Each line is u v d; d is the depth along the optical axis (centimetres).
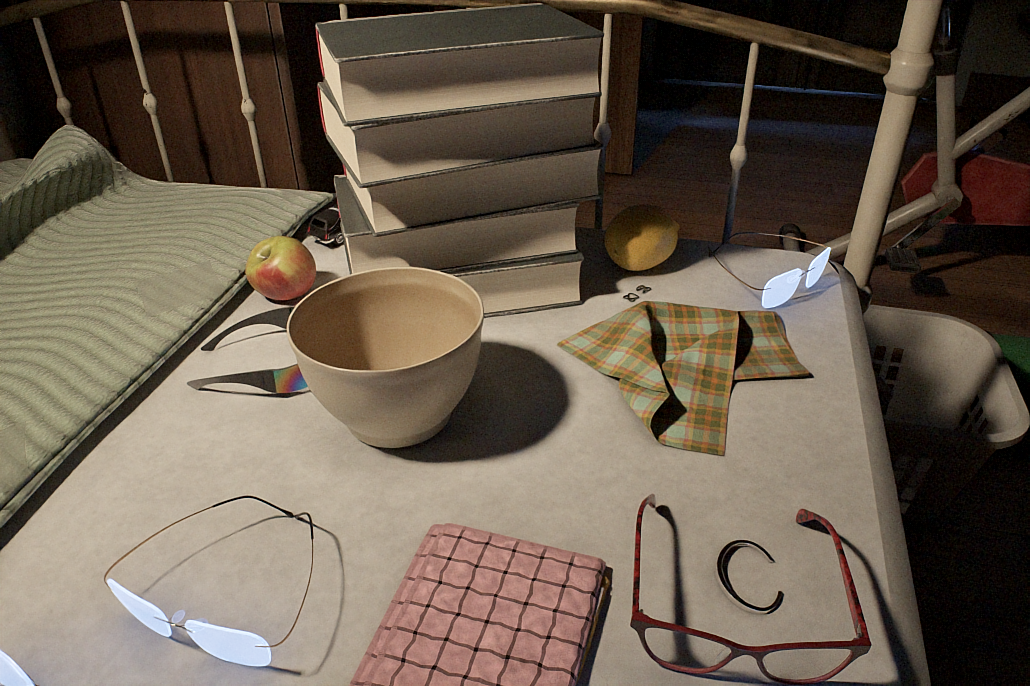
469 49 63.5
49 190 94.8
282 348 76.6
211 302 79.9
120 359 71.2
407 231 72.5
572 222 79.1
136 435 65.8
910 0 79.0
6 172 106.3
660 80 379.2
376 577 52.9
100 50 122.8
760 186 266.3
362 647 48.4
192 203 101.5
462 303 66.7
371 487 60.5
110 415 68.2
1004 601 122.2
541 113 70.9
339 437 65.6
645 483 60.5
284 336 78.4
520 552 53.1
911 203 190.9
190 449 64.3
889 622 49.1
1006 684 109.9
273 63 116.0
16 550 54.9
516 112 69.7
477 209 74.4
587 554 54.6
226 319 81.4
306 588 52.3
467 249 77.4
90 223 96.9
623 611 50.5
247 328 79.8
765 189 264.1
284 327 78.2
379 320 70.2
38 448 60.9
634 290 85.1
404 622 48.3
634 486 60.3
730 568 53.3
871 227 92.7
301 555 54.7
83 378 68.8
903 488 129.6
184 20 115.8
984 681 110.5
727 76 370.5
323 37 67.1
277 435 66.1
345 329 68.7
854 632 48.5
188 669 47.0
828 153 293.1
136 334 74.8
